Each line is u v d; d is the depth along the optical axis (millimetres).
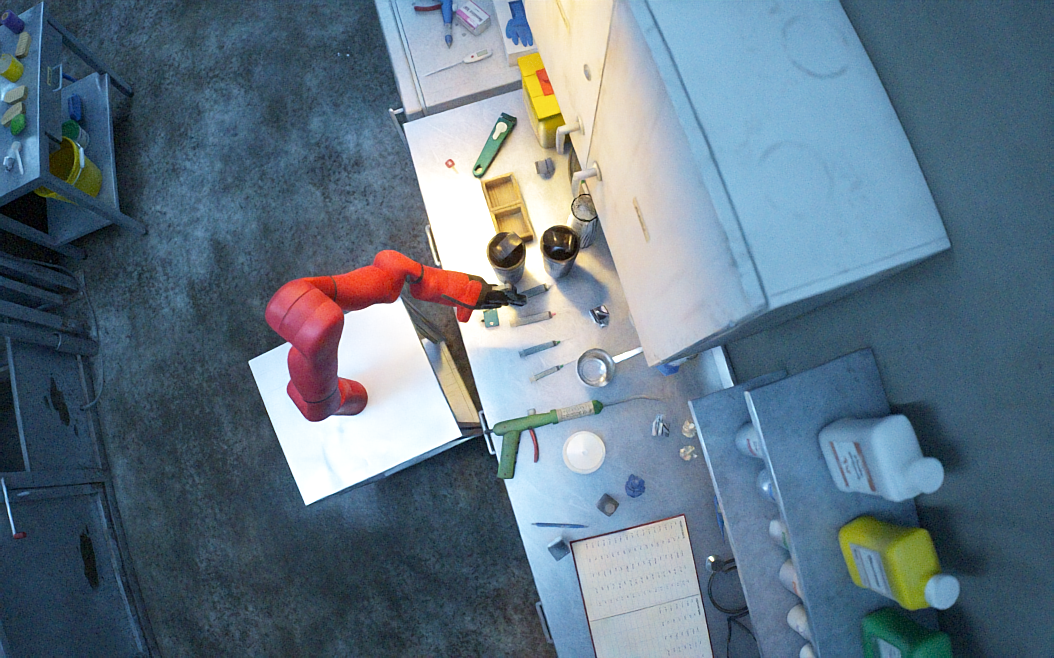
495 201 1662
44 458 2121
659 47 656
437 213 1671
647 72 694
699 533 1507
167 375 2558
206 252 2638
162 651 2361
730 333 832
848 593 780
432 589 2370
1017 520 566
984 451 618
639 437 1553
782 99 637
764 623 1093
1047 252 460
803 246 611
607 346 1594
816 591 784
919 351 720
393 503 2432
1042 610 520
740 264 614
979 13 450
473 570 2376
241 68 2781
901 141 624
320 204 2646
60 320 2442
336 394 1276
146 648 2279
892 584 652
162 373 2561
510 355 1601
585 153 1195
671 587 1476
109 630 2125
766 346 1246
